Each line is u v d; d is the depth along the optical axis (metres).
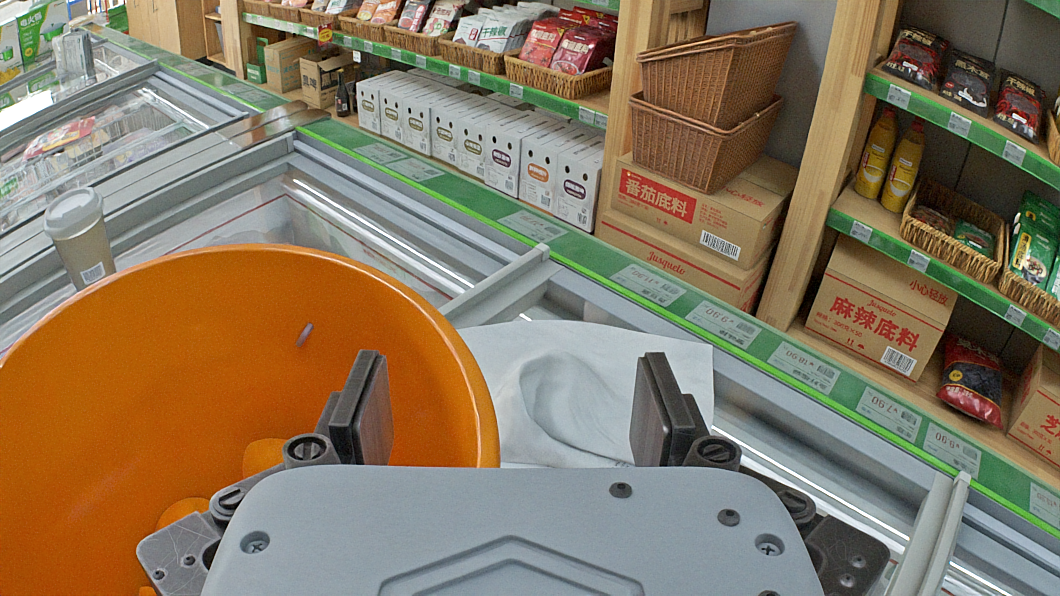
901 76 1.343
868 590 0.104
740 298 1.691
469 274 0.828
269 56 3.033
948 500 0.516
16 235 0.785
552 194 2.164
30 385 0.247
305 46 3.074
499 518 0.098
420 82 2.615
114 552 0.301
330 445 0.137
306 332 0.327
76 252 0.652
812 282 2.022
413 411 0.316
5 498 0.212
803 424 0.607
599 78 2.030
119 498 0.313
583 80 2.016
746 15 1.718
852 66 1.312
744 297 1.726
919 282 1.539
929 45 1.341
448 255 0.839
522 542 0.095
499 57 2.097
